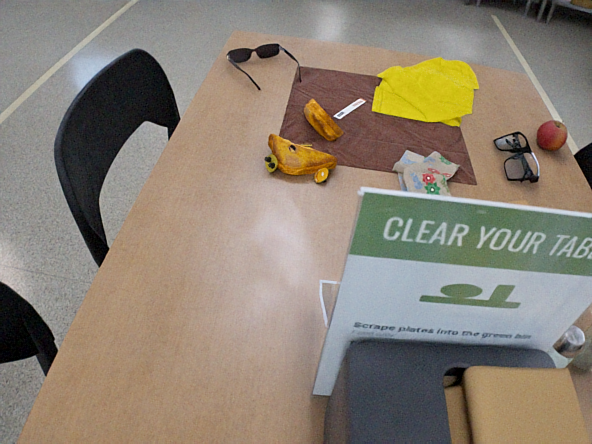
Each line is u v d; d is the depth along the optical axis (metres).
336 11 3.367
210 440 0.435
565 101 2.658
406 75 0.973
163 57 2.596
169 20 3.020
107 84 0.855
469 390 0.344
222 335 0.524
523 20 3.763
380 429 0.312
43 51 2.600
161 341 0.511
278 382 0.488
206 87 0.930
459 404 0.364
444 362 0.355
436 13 3.578
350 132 0.846
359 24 3.205
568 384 0.343
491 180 0.779
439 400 0.331
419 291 0.336
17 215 1.608
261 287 0.578
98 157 0.829
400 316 0.361
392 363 0.352
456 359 0.357
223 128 0.826
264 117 0.862
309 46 1.116
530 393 0.337
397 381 0.341
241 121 0.846
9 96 2.206
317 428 0.453
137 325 0.523
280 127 0.841
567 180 0.802
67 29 2.853
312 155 0.731
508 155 0.842
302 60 1.054
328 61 1.061
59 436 0.419
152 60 0.974
